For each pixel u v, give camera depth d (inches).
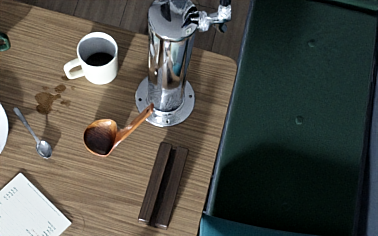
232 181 55.71
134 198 42.92
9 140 43.74
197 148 44.71
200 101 46.14
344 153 57.67
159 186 41.65
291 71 60.48
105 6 81.99
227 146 56.99
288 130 58.07
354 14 63.63
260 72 60.15
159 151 42.54
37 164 43.25
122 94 45.82
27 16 47.62
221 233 50.55
